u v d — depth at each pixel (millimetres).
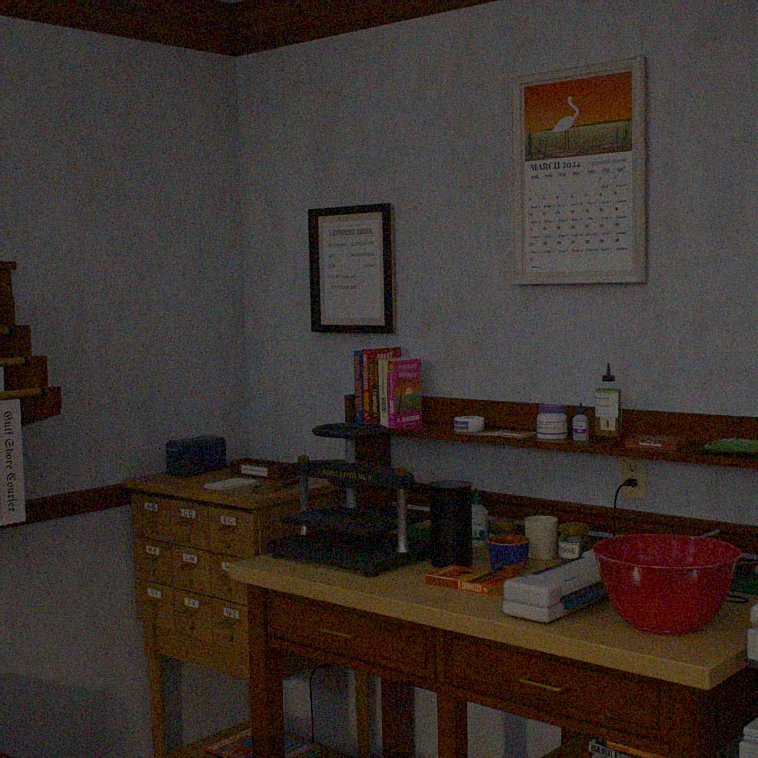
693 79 2592
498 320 2998
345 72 3280
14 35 2999
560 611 2292
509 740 3083
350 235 3284
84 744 3255
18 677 3086
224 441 3392
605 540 2335
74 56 3137
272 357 3572
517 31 2889
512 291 2962
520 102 2865
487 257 3005
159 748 3350
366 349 3061
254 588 2812
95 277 3218
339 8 3224
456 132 3039
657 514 2721
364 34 3221
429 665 2470
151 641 3311
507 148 2937
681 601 2126
